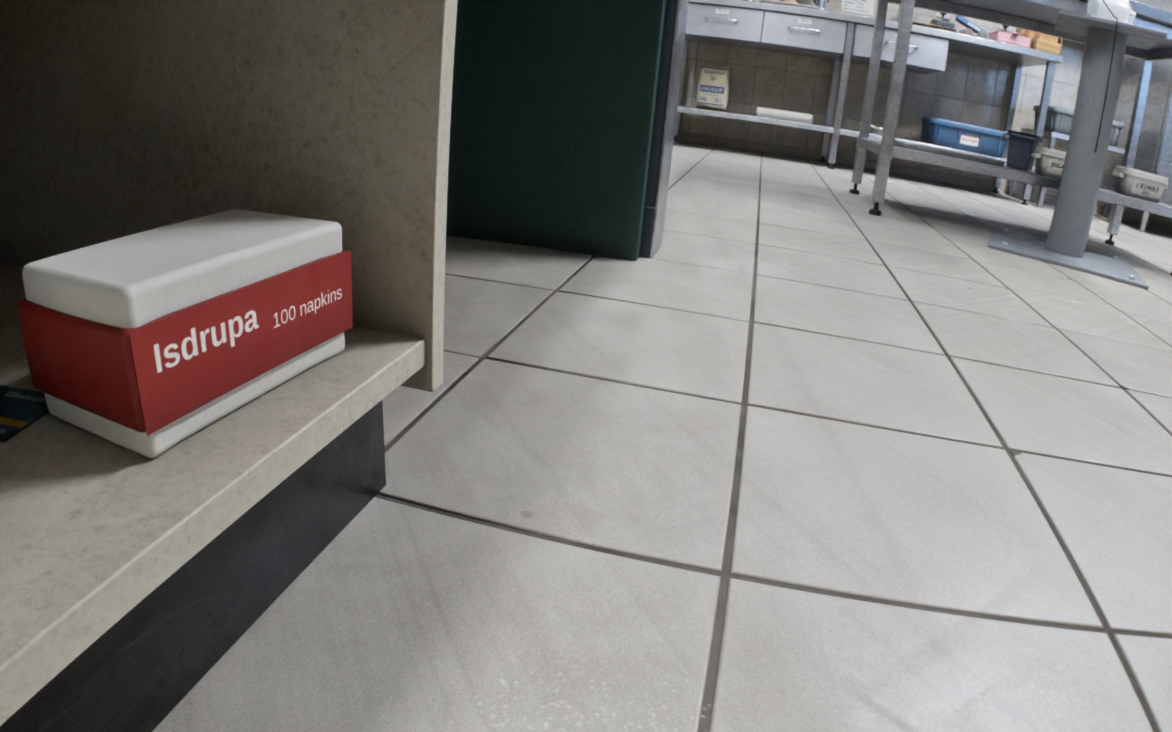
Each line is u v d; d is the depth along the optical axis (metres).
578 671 0.384
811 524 0.543
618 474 0.595
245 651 0.365
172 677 0.314
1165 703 0.346
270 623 0.389
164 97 0.458
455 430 0.642
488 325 0.912
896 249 1.712
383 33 0.404
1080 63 3.792
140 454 0.298
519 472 0.584
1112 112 1.789
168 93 0.456
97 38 0.455
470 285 1.071
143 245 0.327
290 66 0.426
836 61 4.157
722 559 0.495
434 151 0.423
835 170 3.842
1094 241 2.570
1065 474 0.642
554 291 1.084
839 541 0.522
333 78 0.422
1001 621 0.433
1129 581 0.472
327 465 0.452
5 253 0.562
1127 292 1.616
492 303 0.998
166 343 0.286
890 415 0.751
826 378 0.839
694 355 0.874
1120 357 1.048
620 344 0.887
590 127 1.235
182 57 0.443
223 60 0.436
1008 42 3.376
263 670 0.354
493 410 0.687
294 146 0.445
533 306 1.001
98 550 0.232
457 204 1.349
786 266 1.385
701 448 0.650
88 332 0.272
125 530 0.246
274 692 0.341
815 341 0.966
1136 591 0.459
